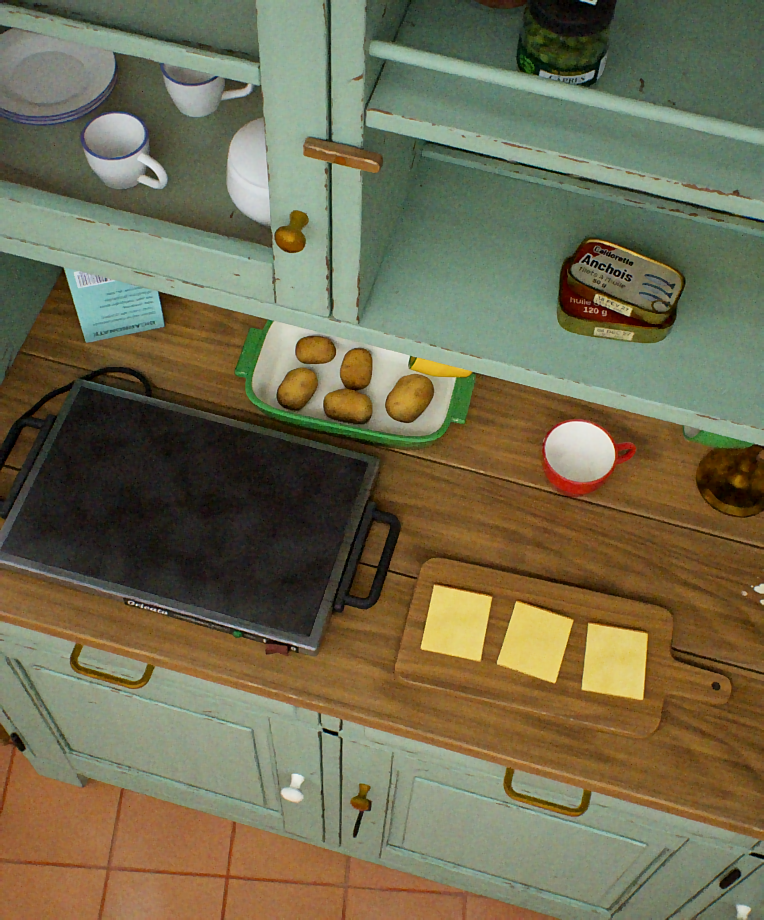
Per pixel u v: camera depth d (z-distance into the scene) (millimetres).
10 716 1908
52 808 2174
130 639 1383
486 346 1124
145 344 1581
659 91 927
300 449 1471
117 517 1417
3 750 2221
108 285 1498
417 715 1353
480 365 1125
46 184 1197
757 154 900
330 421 1477
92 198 1191
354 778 1678
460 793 1618
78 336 1583
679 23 965
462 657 1369
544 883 1883
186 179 1208
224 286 1132
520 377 1123
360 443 1522
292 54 876
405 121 906
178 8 951
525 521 1477
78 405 1489
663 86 930
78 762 2039
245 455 1464
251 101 1263
